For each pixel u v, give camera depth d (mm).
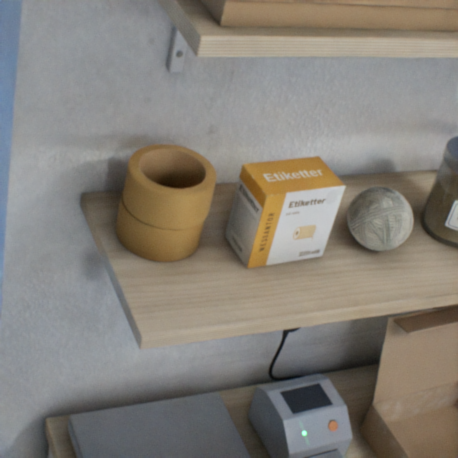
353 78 1154
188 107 1088
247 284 1035
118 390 1376
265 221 1018
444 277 1119
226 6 742
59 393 1331
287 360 1486
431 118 1253
